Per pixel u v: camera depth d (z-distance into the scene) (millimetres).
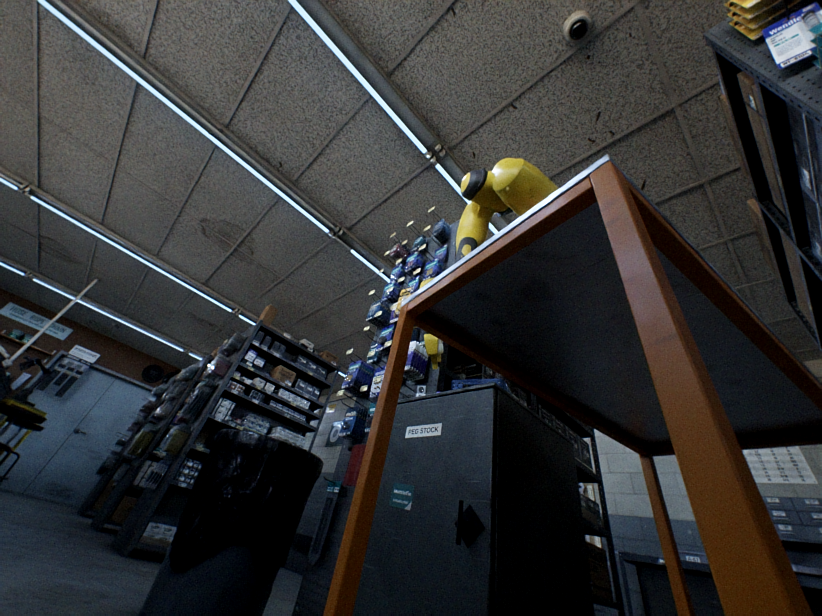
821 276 1296
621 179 387
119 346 6651
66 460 5707
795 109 965
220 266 3968
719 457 191
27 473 5367
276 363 4078
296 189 2812
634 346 664
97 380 6334
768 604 153
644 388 774
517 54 1833
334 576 430
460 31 1806
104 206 3536
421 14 1785
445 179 2500
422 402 1107
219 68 2211
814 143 953
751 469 3046
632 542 3326
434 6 1749
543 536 852
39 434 5598
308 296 4076
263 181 2738
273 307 4108
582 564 935
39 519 3218
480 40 1818
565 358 745
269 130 2483
